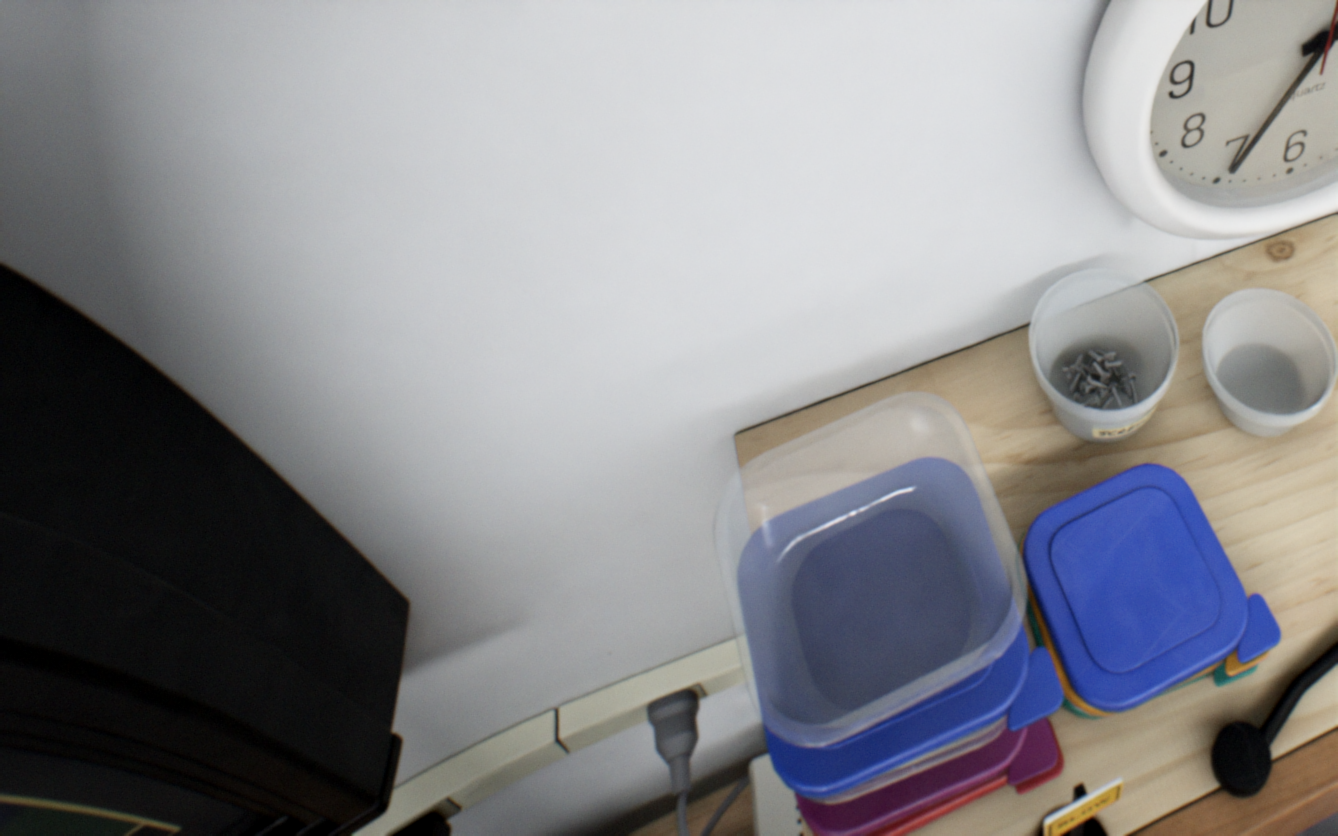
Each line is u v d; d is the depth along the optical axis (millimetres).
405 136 377
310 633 455
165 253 369
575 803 775
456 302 433
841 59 432
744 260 484
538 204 419
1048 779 437
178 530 393
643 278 466
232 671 404
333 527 487
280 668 427
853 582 415
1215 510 527
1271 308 611
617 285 462
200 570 400
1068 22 469
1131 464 545
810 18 413
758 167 451
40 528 343
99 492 366
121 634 364
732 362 525
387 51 354
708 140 432
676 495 578
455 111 378
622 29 384
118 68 324
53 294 363
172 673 380
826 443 555
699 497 587
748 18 402
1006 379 580
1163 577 473
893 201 498
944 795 424
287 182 369
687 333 499
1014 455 549
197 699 389
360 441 461
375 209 390
